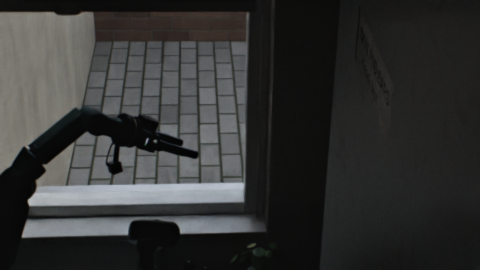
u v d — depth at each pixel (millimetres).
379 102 1363
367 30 1448
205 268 2041
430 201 1077
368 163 1460
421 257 1125
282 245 2163
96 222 2144
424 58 1095
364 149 1493
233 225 2154
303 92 1945
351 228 1629
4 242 1798
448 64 992
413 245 1165
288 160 2035
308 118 1981
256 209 2150
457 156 964
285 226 2134
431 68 1064
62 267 2141
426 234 1099
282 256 2079
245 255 2119
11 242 1809
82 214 2161
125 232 2115
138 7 1856
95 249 2121
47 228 2117
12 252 1821
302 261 2195
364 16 1472
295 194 2087
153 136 1842
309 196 2093
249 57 1977
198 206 2178
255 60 1982
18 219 1794
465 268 941
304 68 1914
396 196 1260
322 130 2000
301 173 2057
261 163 2128
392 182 1284
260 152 2111
